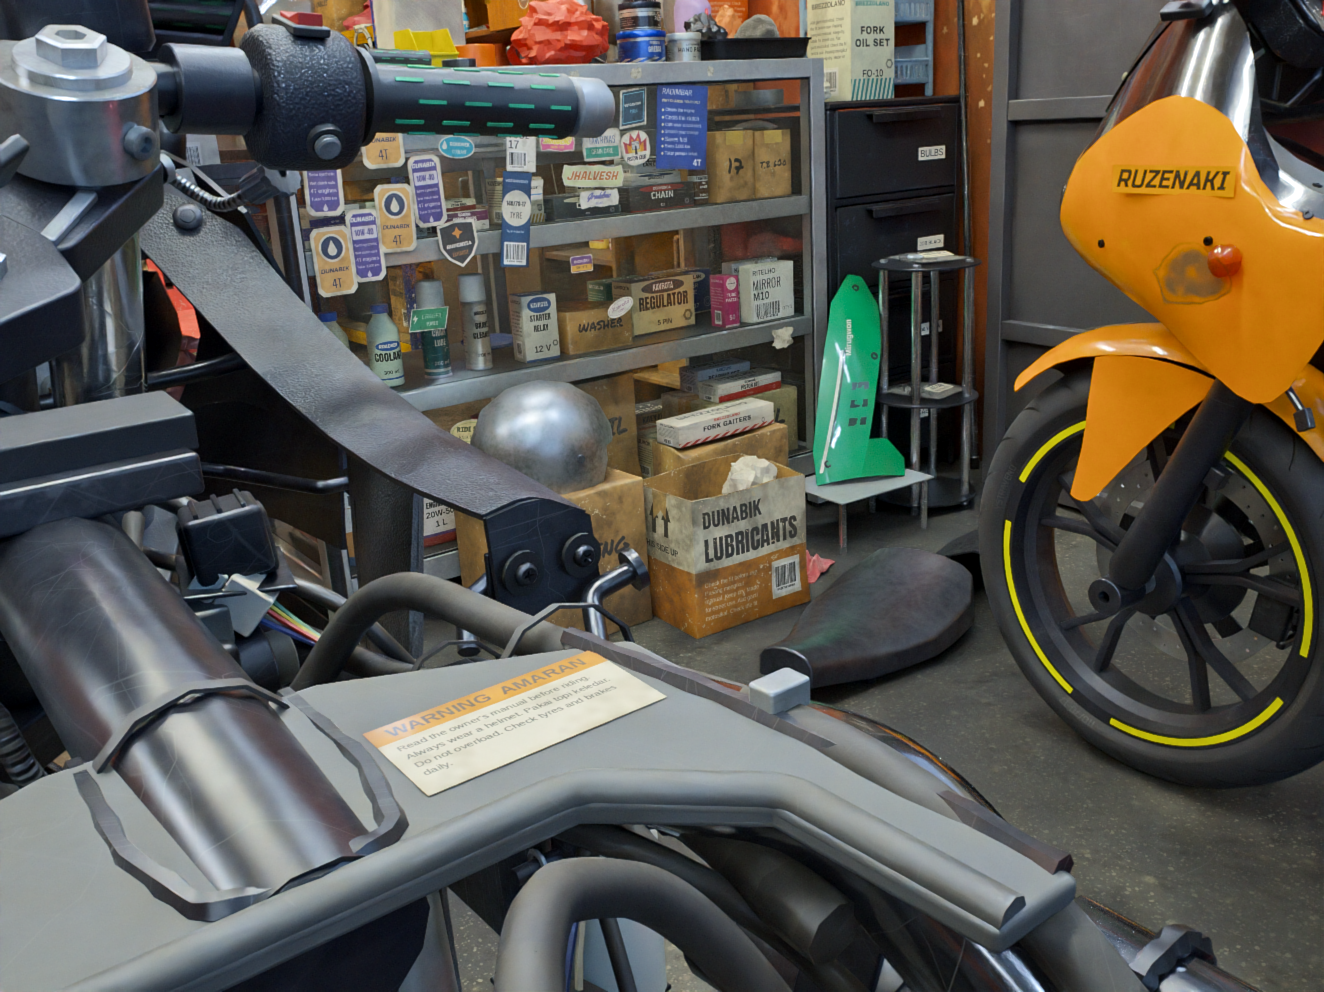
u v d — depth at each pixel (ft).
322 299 16.296
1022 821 5.136
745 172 8.347
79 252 1.476
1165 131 3.952
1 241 1.407
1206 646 5.085
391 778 0.795
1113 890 4.661
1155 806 5.188
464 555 7.304
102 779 0.802
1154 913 4.518
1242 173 3.705
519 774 0.797
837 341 8.648
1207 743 5.017
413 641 1.962
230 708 0.832
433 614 1.263
